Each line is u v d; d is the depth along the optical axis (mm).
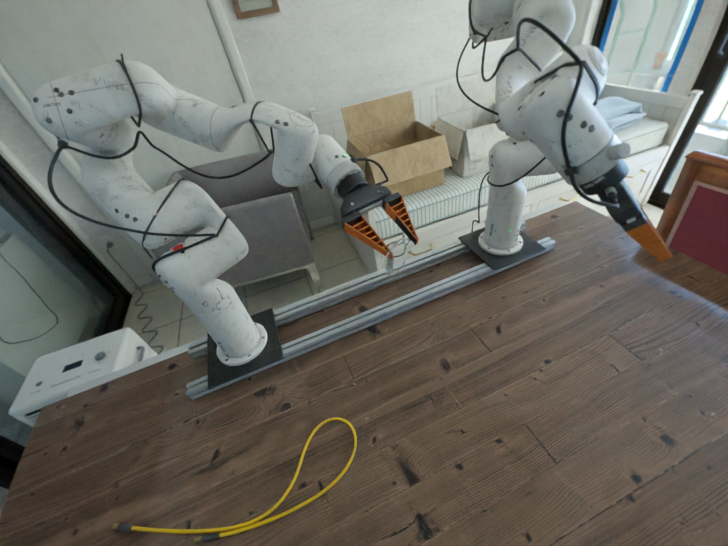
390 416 665
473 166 1704
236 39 1699
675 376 648
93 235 2008
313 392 729
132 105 515
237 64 1751
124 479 645
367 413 676
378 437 637
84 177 580
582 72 385
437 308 863
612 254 922
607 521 500
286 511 562
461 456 592
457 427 631
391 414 668
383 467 596
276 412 705
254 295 2070
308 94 1972
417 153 1512
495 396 666
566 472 553
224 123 576
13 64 1477
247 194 1959
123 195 579
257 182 1953
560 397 646
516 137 507
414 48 2031
